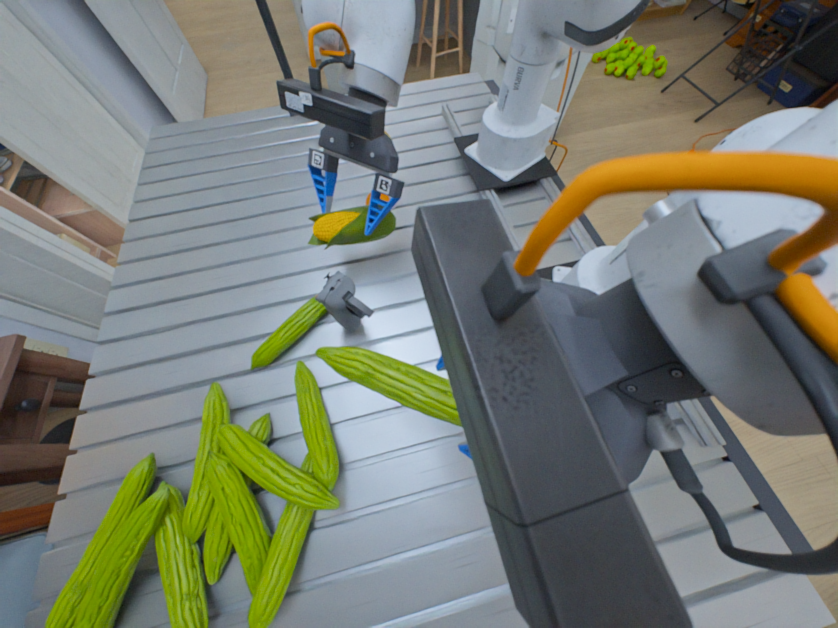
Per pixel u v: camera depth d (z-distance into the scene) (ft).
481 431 0.235
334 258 1.720
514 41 1.365
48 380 2.347
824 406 0.175
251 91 6.892
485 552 1.097
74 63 3.995
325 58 5.765
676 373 0.285
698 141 5.645
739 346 0.213
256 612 0.892
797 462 3.248
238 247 1.778
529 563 0.190
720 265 0.202
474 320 0.256
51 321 2.960
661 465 1.205
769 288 0.187
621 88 6.497
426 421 1.307
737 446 1.236
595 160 5.496
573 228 1.686
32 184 5.140
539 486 0.203
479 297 0.267
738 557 0.282
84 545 1.144
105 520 1.091
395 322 1.526
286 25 8.354
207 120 2.367
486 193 1.826
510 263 0.214
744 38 6.875
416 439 1.276
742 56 5.966
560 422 0.224
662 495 1.159
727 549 0.296
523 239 1.740
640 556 0.191
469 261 0.284
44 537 2.032
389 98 1.068
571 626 0.172
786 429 0.231
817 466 3.225
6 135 3.097
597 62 6.998
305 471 1.100
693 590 1.033
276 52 2.015
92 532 1.165
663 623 0.177
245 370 1.439
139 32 4.986
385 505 1.205
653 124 5.912
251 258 1.750
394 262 1.694
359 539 1.126
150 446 1.296
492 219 0.311
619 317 0.323
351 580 1.073
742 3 7.057
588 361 0.282
